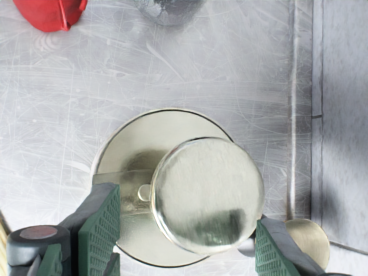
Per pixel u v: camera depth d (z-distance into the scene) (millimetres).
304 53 414
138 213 329
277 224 221
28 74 364
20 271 144
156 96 388
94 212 182
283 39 420
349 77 362
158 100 388
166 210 242
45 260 137
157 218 243
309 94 413
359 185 343
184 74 395
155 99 388
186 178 246
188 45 398
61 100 369
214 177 250
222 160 252
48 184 363
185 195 245
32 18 353
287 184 410
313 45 418
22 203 357
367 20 343
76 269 174
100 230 180
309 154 409
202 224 247
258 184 256
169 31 394
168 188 243
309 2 418
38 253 148
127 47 385
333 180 377
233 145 254
